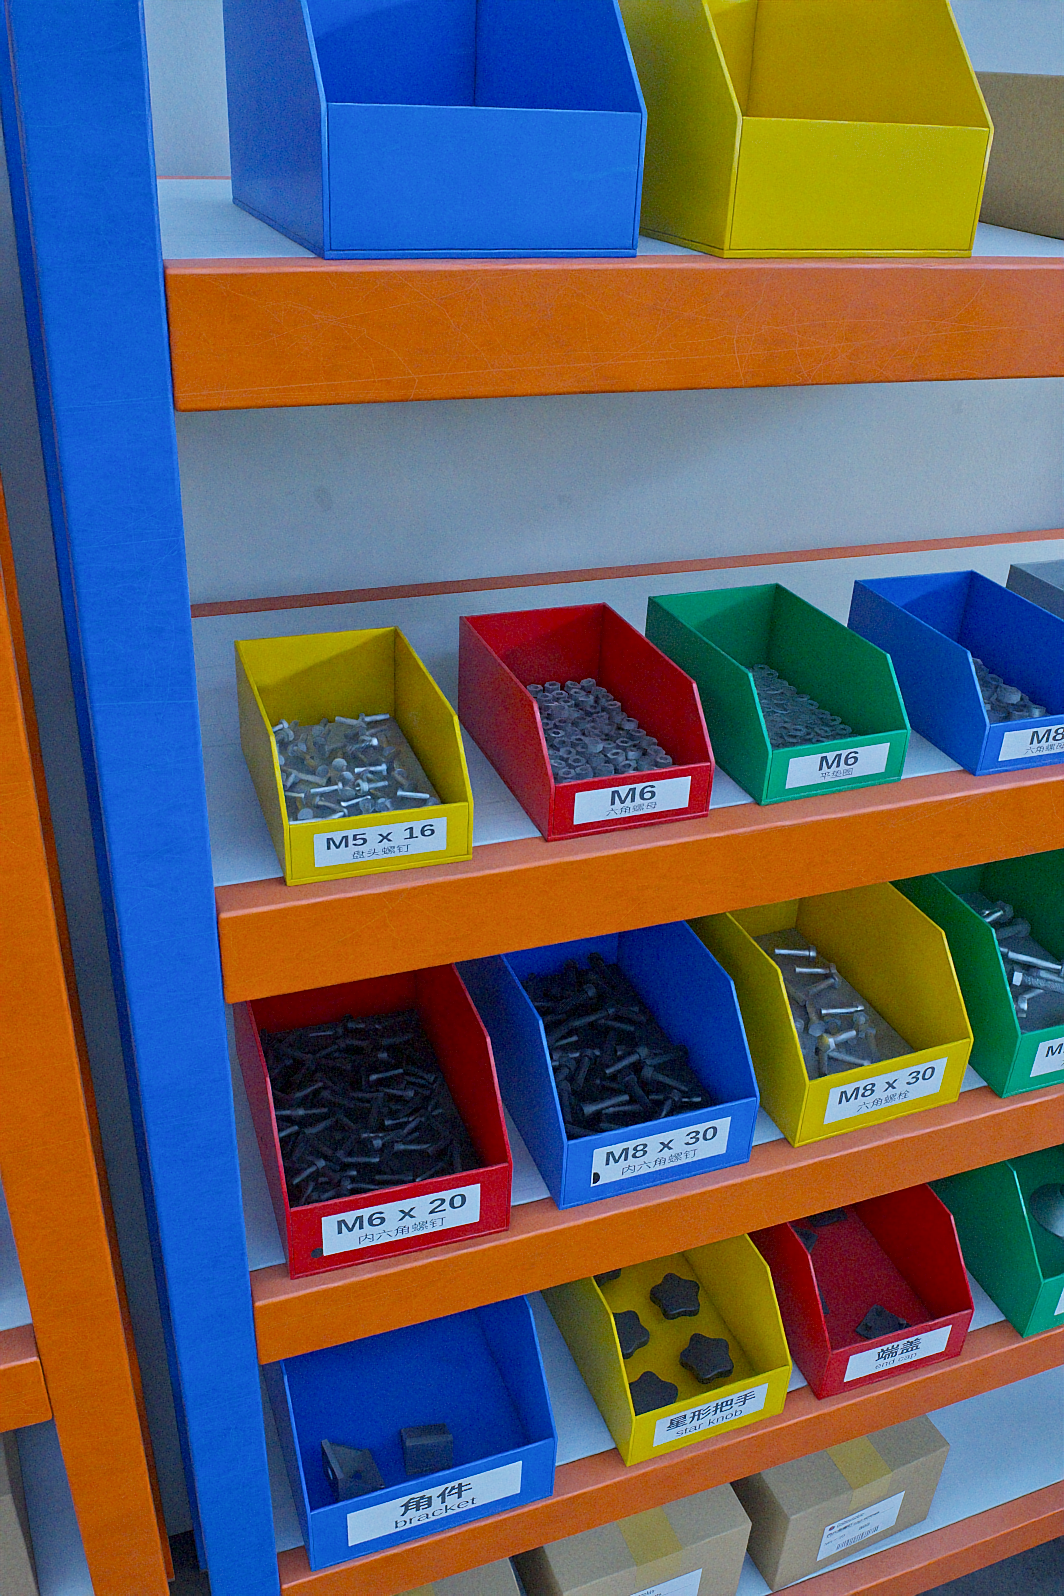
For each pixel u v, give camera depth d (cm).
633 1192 94.2
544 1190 94.0
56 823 114.9
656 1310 123.6
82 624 60.0
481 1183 87.5
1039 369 71.7
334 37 74.7
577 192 60.1
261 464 106.6
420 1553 103.9
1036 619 94.2
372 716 86.4
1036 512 136.9
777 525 126.5
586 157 59.5
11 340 95.9
